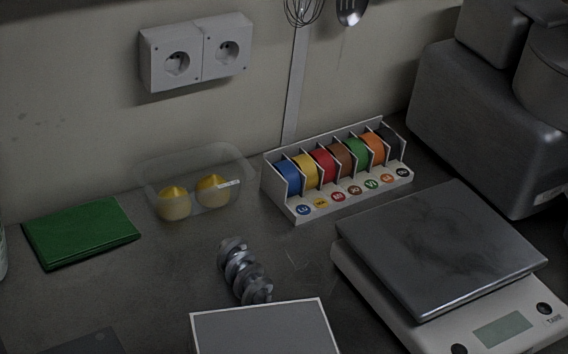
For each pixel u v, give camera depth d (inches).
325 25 50.58
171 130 48.84
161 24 43.75
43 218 46.37
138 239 46.43
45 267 43.67
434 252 43.60
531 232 50.96
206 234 47.40
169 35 43.06
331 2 49.66
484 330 41.76
